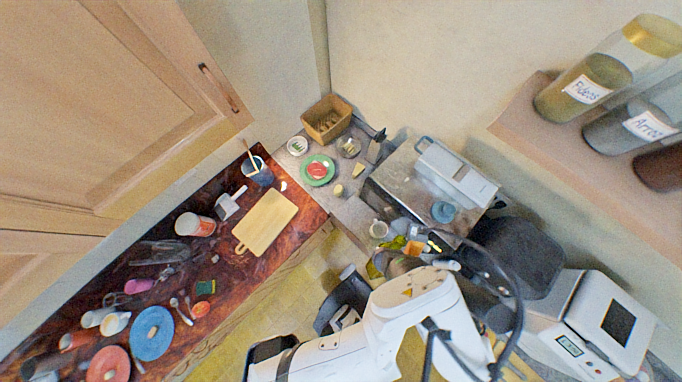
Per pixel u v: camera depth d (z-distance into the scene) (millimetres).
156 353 770
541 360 649
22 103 203
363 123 1083
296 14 647
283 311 1611
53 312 709
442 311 171
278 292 1664
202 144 437
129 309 851
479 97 538
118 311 849
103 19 212
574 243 623
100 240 403
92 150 290
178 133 385
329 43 833
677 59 254
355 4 609
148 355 768
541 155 333
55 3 176
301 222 961
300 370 177
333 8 682
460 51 490
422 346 1478
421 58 583
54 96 221
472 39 451
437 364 190
